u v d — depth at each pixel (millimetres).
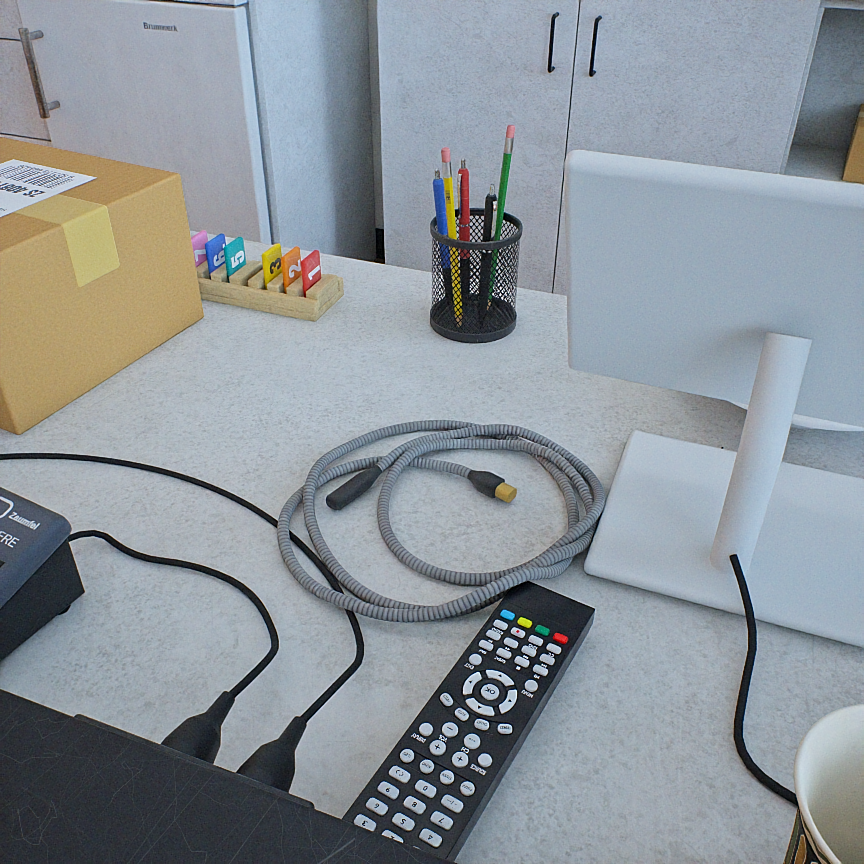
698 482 603
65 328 673
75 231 656
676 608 524
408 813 392
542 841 404
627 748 445
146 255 730
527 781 429
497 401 708
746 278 463
